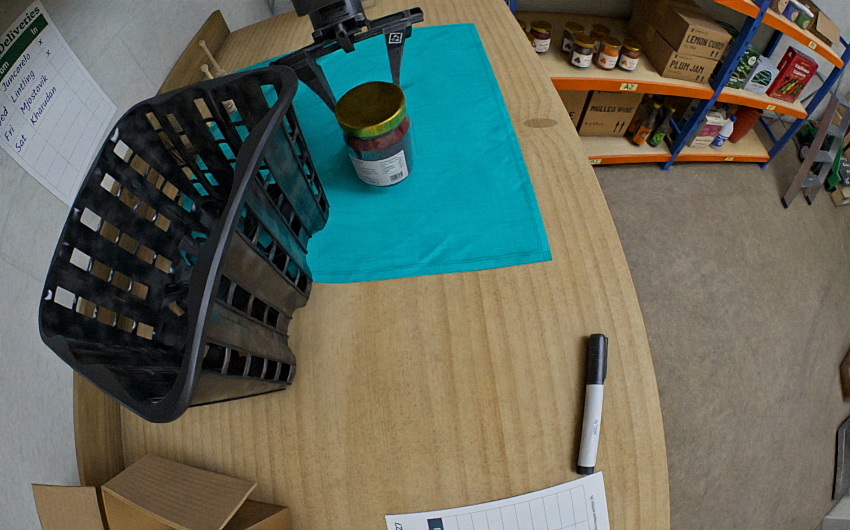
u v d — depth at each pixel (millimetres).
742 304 1148
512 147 406
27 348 175
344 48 295
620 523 228
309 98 473
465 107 440
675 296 1199
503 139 412
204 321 151
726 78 871
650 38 947
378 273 349
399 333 323
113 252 258
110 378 134
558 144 407
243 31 626
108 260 248
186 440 277
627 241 1313
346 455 276
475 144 411
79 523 93
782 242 1248
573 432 274
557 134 414
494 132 418
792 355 1001
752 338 1077
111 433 252
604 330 311
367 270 351
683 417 997
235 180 184
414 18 296
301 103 469
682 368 1077
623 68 961
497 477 262
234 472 265
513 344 313
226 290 346
